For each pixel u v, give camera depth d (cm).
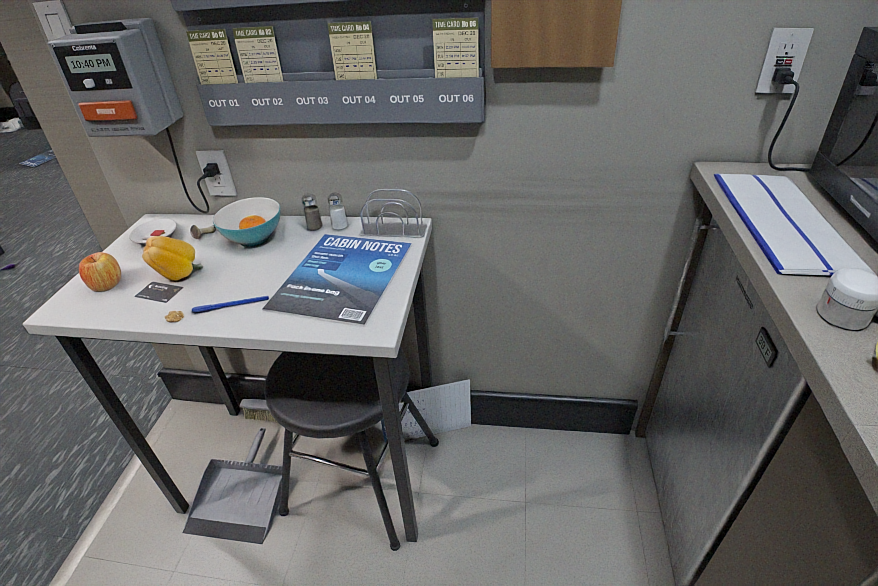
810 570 64.2
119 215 134.8
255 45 100.8
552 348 143.1
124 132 105.8
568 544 132.8
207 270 109.1
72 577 130.9
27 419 175.4
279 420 115.0
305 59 103.4
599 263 124.2
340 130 112.2
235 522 141.7
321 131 112.9
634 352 140.1
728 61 93.3
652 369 143.0
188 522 142.1
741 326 92.2
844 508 58.4
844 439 53.6
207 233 121.8
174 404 177.8
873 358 59.3
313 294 99.6
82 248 268.6
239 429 168.4
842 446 53.9
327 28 99.2
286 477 135.2
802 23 87.7
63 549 137.2
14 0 103.0
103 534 140.5
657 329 134.2
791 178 97.1
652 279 124.9
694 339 115.7
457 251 127.6
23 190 335.9
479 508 142.3
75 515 145.4
